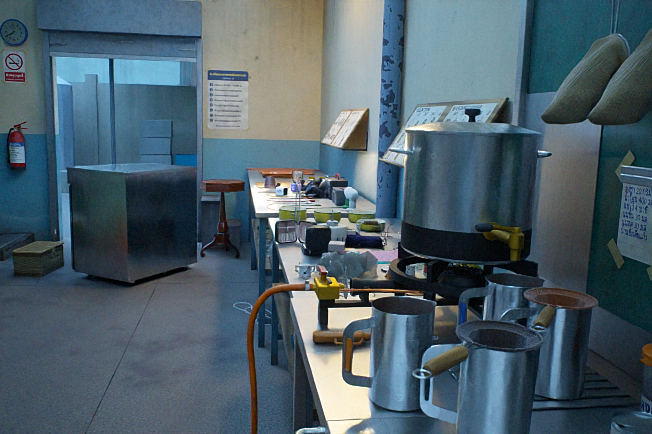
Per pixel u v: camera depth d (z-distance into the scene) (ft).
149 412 8.872
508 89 6.530
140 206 15.181
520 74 5.146
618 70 3.325
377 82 12.632
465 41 7.767
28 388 9.531
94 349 11.185
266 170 19.858
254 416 4.721
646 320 3.649
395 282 4.637
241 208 21.305
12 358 10.671
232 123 20.794
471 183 4.149
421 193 4.357
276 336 10.631
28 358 10.691
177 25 19.297
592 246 4.206
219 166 20.963
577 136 4.380
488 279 3.974
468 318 4.819
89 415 8.733
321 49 20.863
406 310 3.479
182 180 16.448
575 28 4.430
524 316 3.442
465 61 7.764
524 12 5.079
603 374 3.798
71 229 15.848
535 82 5.021
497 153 4.116
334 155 18.155
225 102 20.649
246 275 16.761
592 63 3.677
